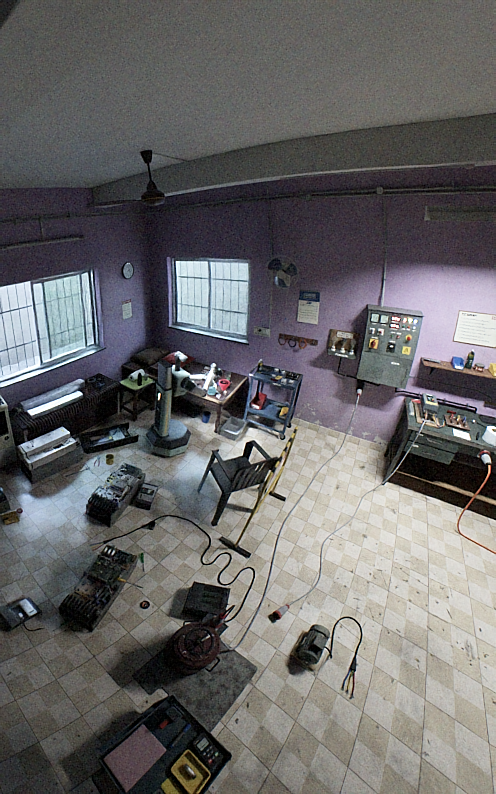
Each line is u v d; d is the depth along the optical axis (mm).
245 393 3293
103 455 3163
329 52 471
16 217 3346
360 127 953
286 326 2684
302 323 2484
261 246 2840
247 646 657
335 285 2056
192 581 1338
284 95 905
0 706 641
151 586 1417
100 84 1051
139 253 4445
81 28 379
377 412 1560
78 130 1628
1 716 574
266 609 838
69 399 3521
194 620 923
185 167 2534
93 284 4165
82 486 2725
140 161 2499
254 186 2730
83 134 1706
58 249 3701
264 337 2979
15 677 850
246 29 534
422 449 827
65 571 1736
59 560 1858
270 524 1522
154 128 1610
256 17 461
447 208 574
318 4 300
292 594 833
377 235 1517
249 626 779
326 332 2204
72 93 1132
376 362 1543
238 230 3081
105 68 916
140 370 3945
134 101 1221
